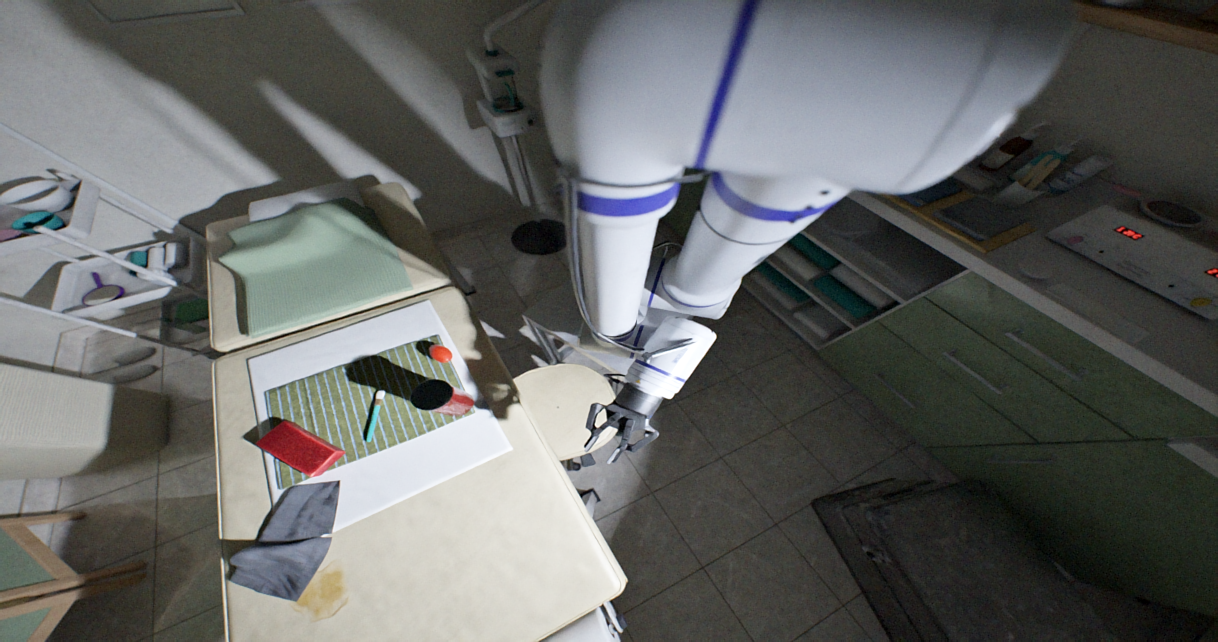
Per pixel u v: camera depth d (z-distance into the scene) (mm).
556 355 1396
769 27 165
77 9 876
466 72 1362
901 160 194
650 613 1113
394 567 652
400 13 1135
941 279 1129
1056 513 1031
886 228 1258
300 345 920
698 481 1336
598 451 1397
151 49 984
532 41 1362
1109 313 756
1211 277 717
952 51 156
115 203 1181
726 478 1343
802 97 177
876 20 158
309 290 1000
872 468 1367
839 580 1165
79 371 1573
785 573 1175
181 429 1430
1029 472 1034
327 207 1110
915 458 1390
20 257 1285
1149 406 742
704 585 1155
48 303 1469
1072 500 974
